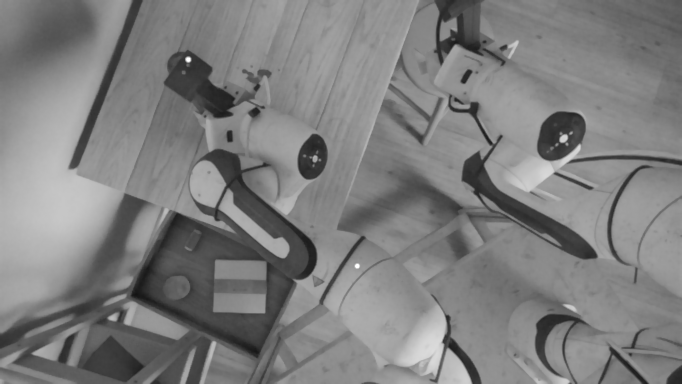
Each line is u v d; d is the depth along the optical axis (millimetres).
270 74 986
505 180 615
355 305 523
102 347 1285
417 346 492
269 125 673
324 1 994
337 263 544
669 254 393
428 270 1708
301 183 671
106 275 1353
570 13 1753
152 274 1245
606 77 1744
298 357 1691
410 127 1730
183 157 977
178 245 1249
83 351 1285
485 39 672
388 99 1734
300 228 562
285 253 552
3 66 724
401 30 992
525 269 991
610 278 1713
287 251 551
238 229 589
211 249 1250
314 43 990
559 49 1747
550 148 542
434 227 1715
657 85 1744
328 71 987
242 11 991
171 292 1196
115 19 961
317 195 976
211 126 690
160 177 975
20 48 744
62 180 979
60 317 1177
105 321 1271
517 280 990
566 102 532
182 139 979
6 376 840
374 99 986
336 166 979
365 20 993
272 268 1249
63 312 1183
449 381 522
